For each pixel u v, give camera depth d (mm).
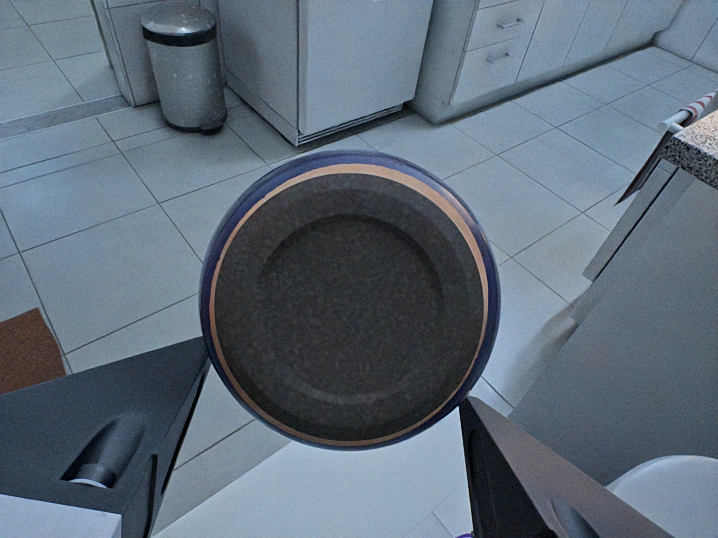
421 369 94
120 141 1895
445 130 2171
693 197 557
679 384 673
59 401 83
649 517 194
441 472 396
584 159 2114
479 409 129
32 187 1672
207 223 1631
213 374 1255
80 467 74
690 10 2872
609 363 756
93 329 1312
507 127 2239
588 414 839
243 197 101
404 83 2013
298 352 95
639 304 671
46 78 2160
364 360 95
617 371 750
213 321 97
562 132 2254
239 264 93
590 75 2706
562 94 2517
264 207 94
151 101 2100
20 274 1415
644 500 199
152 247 1534
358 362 95
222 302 94
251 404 99
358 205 93
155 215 1633
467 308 93
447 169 1969
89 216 1602
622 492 201
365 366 95
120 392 91
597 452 861
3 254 1461
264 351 94
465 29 1853
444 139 2120
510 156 2076
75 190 1682
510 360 1368
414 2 1759
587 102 2481
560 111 2390
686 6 2879
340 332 95
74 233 1547
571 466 112
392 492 382
